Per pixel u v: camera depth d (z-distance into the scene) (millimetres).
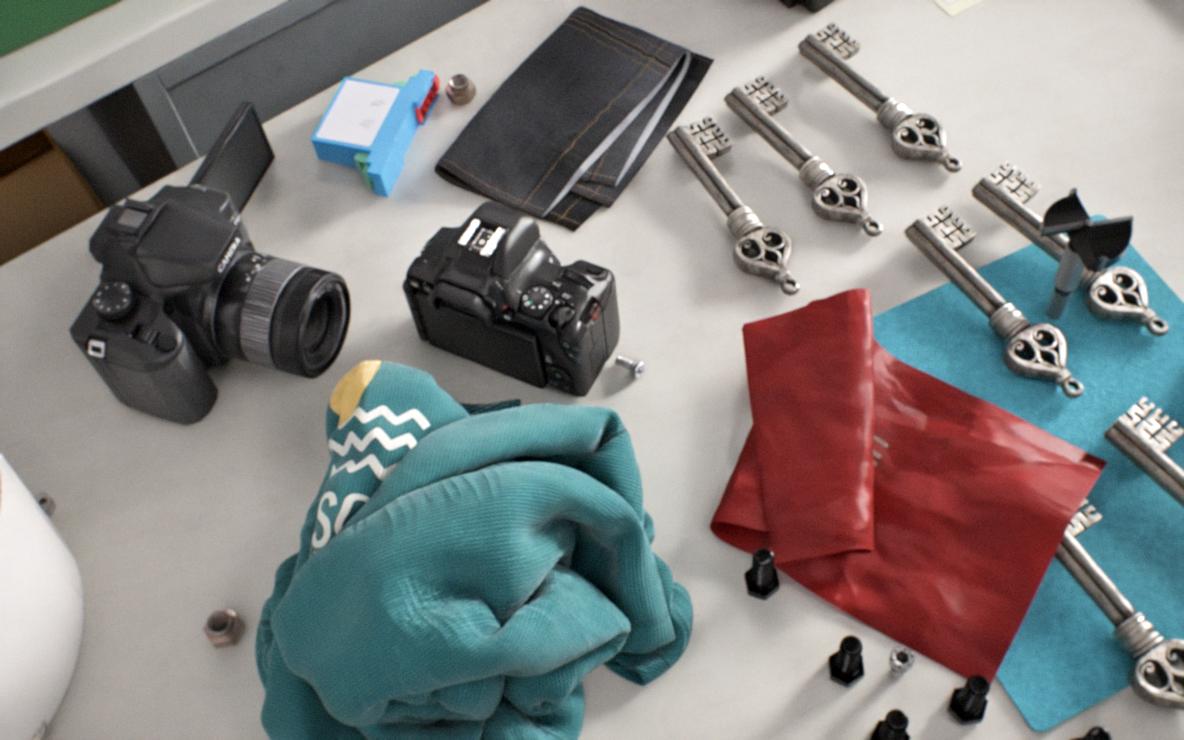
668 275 832
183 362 752
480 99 924
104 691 712
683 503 747
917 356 785
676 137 868
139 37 867
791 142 860
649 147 884
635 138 886
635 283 831
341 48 988
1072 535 700
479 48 951
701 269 833
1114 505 725
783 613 709
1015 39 919
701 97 911
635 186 873
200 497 771
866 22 938
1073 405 760
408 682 595
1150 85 888
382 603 598
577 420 695
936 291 808
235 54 933
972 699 648
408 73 943
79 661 722
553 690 652
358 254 859
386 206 879
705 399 783
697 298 822
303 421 794
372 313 833
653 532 720
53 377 824
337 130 887
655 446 768
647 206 863
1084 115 878
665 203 863
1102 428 751
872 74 911
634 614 677
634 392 789
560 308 737
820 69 906
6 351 837
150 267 744
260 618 720
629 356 802
